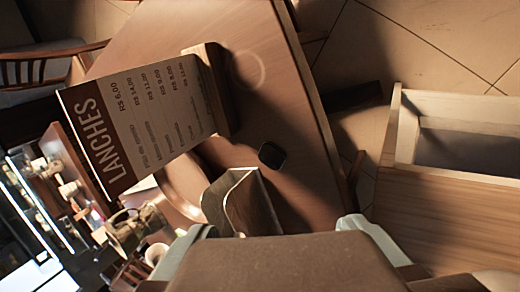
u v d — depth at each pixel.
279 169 0.310
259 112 0.291
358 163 0.938
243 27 0.251
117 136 0.201
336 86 0.974
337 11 0.840
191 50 0.274
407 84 0.824
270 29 0.237
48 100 2.493
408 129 0.754
